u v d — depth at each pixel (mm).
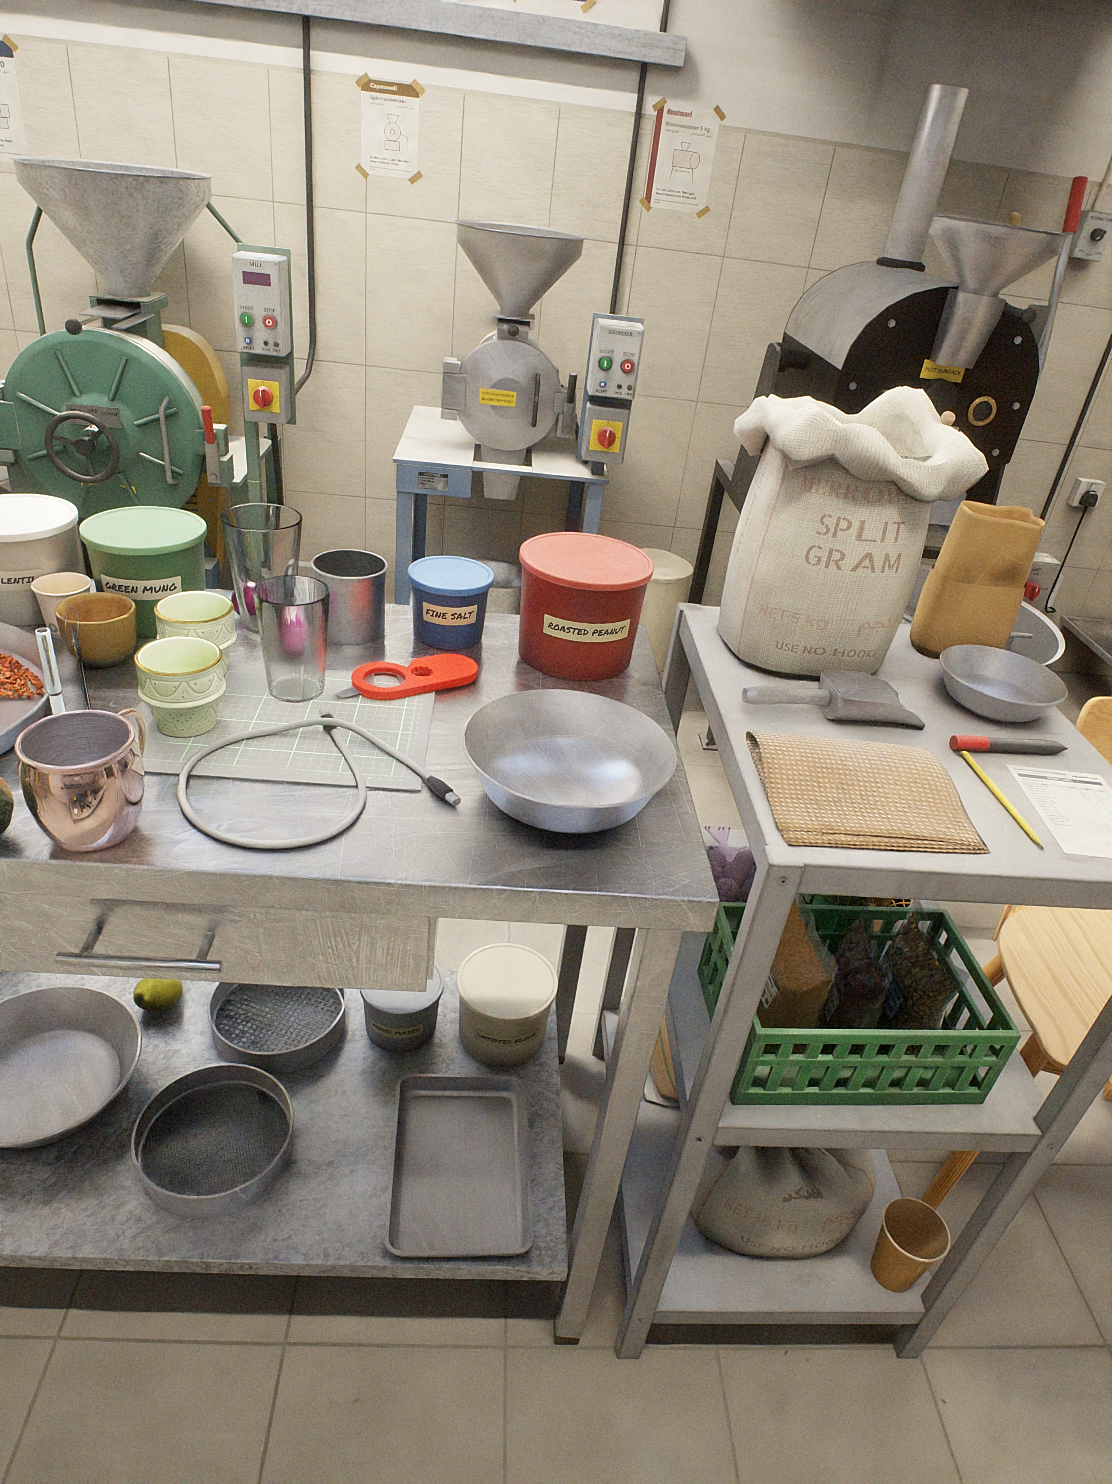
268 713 968
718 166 2484
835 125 2443
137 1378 1184
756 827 846
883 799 877
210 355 2579
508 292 2175
